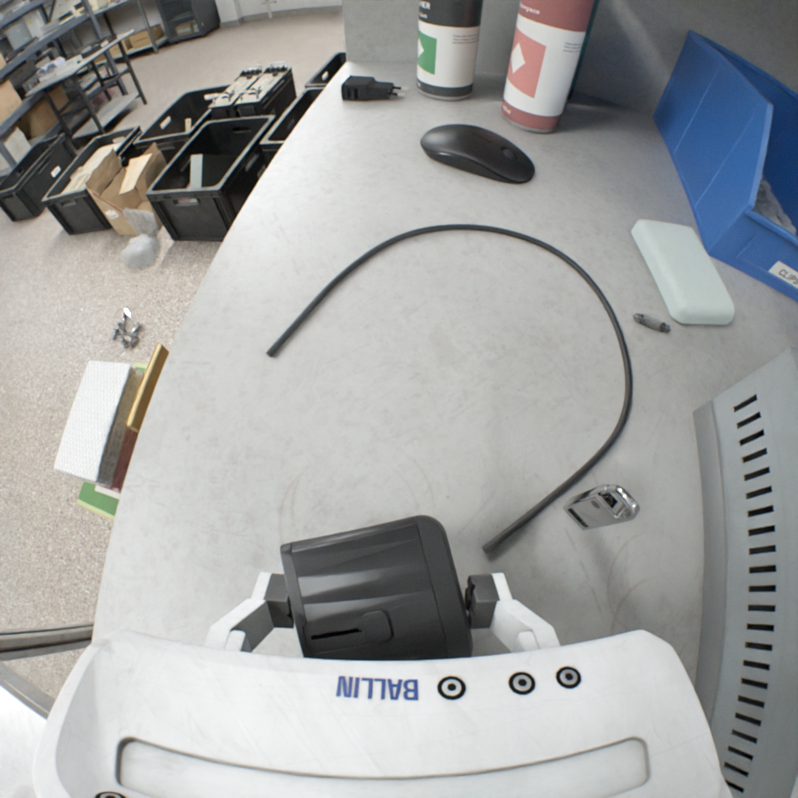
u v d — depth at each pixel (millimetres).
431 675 98
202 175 1356
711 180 261
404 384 230
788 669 96
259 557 195
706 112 252
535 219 283
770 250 236
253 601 132
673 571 186
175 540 197
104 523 1134
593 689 88
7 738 203
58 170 1840
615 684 88
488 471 211
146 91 2465
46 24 1376
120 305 1473
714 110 237
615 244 276
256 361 237
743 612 141
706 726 67
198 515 202
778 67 218
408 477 211
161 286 1500
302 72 2299
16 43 2295
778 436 140
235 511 204
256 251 271
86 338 1417
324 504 205
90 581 1055
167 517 201
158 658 93
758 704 128
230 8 2922
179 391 230
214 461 214
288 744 76
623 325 246
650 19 256
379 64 406
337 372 233
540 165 312
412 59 402
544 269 263
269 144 1384
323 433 220
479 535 199
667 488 205
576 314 249
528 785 66
